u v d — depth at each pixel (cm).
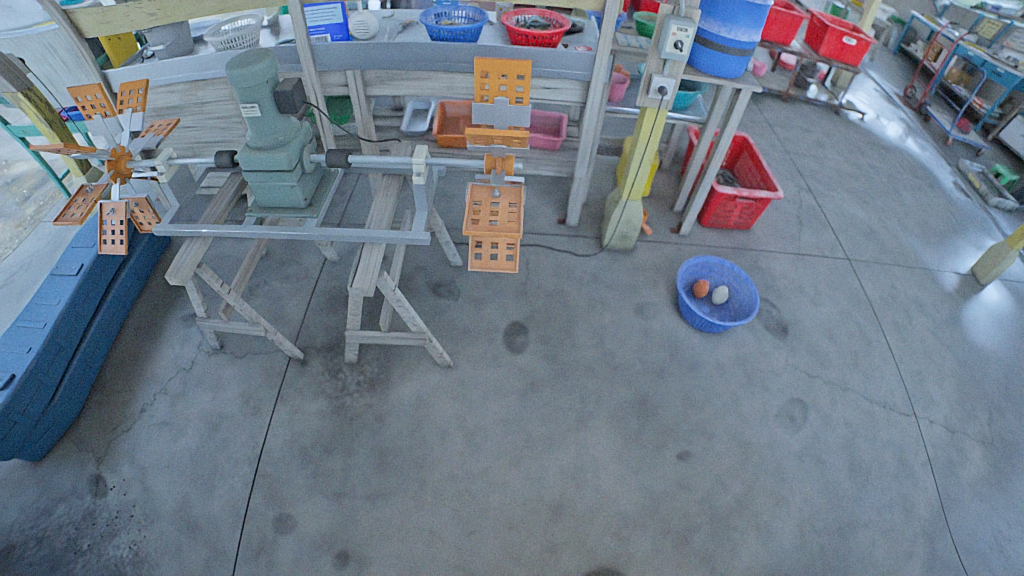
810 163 297.7
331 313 188.7
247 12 425.4
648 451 161.9
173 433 147.6
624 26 345.6
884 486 153.6
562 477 154.1
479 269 132.6
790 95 355.6
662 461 159.7
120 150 122.2
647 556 138.4
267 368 169.8
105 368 158.9
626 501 150.0
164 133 140.1
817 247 240.5
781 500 151.2
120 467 134.9
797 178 282.7
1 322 164.4
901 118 393.1
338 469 148.8
